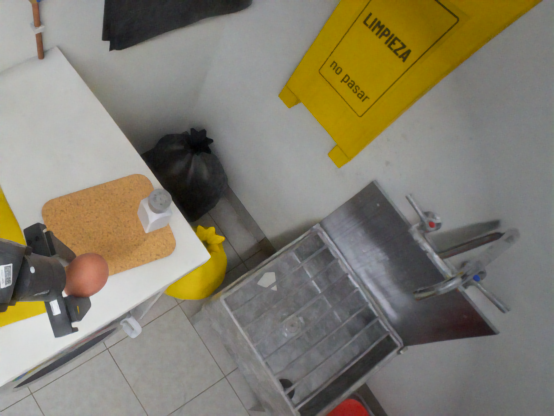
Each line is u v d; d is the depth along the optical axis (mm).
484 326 928
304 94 1028
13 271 431
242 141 1522
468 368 1036
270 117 1317
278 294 1474
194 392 1581
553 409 897
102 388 1592
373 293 1236
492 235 763
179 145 1519
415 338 1148
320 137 1161
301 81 1016
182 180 1512
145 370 1611
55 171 866
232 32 1264
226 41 1312
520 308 847
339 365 1387
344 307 1386
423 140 869
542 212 732
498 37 667
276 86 1219
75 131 896
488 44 682
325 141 1150
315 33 990
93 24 979
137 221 825
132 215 829
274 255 1294
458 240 902
